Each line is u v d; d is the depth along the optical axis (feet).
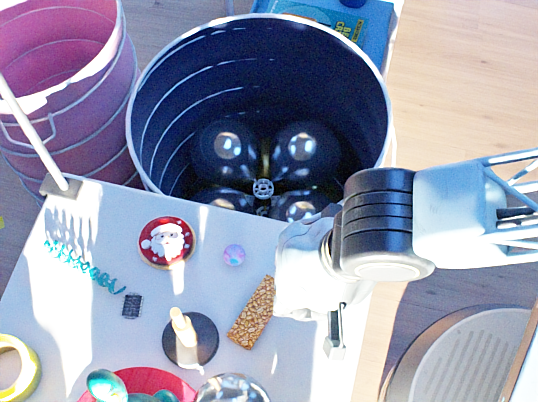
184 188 6.063
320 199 4.878
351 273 1.688
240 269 3.201
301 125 5.191
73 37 5.444
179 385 2.864
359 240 1.576
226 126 5.184
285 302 2.066
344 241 1.635
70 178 3.454
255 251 3.249
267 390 2.894
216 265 3.213
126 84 4.691
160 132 5.032
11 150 4.678
